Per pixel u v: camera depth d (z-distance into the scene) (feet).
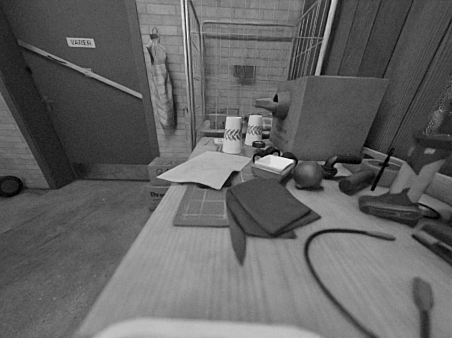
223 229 0.965
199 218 1.026
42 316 2.847
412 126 1.687
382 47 2.040
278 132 2.601
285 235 0.924
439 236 0.841
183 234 0.919
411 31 1.722
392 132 1.890
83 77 5.629
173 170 1.700
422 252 0.863
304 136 1.991
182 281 0.685
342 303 0.631
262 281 0.697
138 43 4.536
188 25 2.754
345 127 1.948
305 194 1.360
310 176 1.325
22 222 4.861
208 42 4.574
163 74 4.473
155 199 5.335
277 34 4.512
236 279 0.700
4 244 4.147
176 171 1.680
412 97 1.698
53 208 5.494
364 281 0.712
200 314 0.583
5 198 5.908
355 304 0.629
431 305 0.604
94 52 5.323
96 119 6.240
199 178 1.417
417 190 0.974
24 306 2.970
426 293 0.640
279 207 1.099
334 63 2.943
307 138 2.002
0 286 3.258
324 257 0.815
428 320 0.562
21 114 5.355
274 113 2.475
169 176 1.570
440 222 1.092
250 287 0.673
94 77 5.514
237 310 0.598
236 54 4.702
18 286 3.269
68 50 5.293
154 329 0.444
